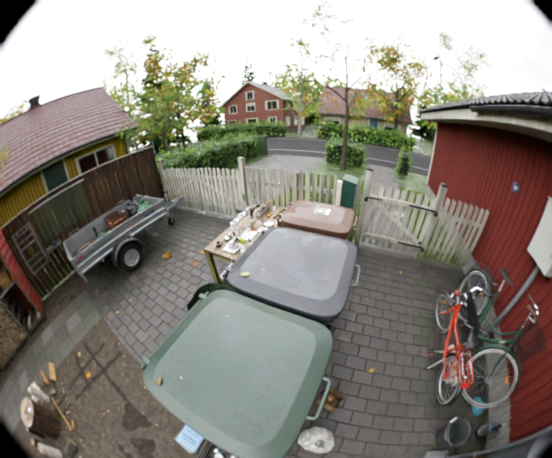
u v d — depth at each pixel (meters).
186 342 0.829
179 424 1.021
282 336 0.885
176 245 3.338
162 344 0.849
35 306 1.253
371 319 2.010
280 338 0.875
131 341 1.671
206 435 0.467
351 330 1.921
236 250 1.941
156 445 0.764
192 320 0.952
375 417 1.088
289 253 1.426
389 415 1.071
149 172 4.067
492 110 1.079
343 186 2.368
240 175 3.420
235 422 0.523
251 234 2.210
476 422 0.614
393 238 2.870
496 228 1.670
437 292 2.187
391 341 1.732
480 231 2.055
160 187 4.506
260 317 0.984
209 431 0.480
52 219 1.919
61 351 1.161
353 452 0.841
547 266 0.590
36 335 1.094
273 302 1.120
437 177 4.322
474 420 0.647
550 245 0.580
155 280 2.571
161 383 0.620
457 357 1.038
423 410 1.004
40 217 1.675
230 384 0.667
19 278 1.035
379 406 1.171
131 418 0.910
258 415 0.556
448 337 1.357
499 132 1.425
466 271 2.348
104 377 1.175
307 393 0.651
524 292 0.907
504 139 1.339
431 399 1.070
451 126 3.198
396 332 1.814
